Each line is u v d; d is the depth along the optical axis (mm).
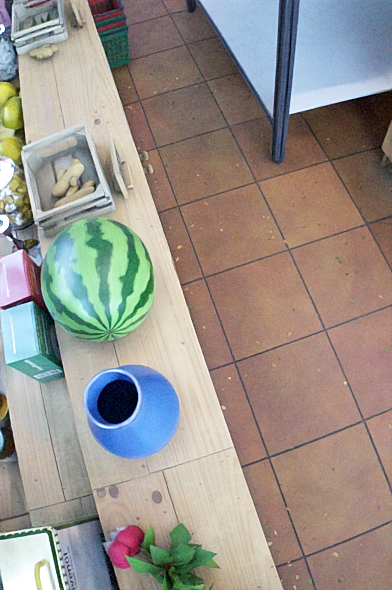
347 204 1686
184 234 1693
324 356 1461
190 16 2265
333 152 1792
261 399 1425
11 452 835
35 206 809
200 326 1543
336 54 1715
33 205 810
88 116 973
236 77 2021
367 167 1749
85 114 977
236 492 639
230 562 599
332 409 1390
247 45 1775
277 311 1539
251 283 1589
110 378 550
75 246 624
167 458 669
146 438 566
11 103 1069
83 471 774
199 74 2051
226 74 2035
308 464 1329
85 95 1004
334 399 1402
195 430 682
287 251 1627
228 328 1531
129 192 873
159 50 2157
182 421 690
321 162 1778
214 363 1487
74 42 1102
